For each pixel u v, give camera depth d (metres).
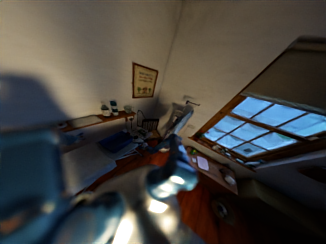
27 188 0.156
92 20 0.446
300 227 0.852
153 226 0.095
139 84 0.957
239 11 0.600
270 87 0.742
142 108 1.329
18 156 0.177
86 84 0.608
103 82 0.680
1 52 0.339
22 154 0.181
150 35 0.702
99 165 0.670
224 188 1.089
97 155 0.736
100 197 0.281
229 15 0.631
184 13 0.753
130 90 0.928
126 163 1.417
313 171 0.771
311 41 0.547
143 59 0.798
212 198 1.258
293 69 0.636
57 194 0.169
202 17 0.708
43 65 0.428
